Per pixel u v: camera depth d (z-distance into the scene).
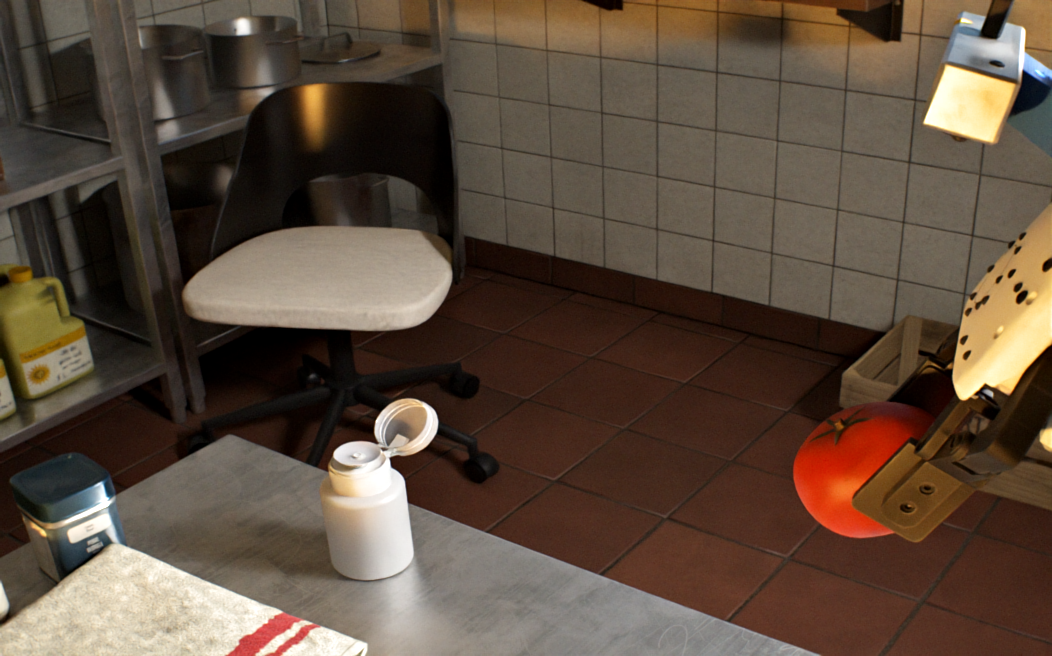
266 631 0.827
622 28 2.959
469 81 3.296
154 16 3.027
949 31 2.512
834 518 0.501
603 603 0.890
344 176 3.468
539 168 3.287
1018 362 0.423
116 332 2.892
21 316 2.486
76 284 3.058
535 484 2.539
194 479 1.056
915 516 0.469
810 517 2.396
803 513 2.410
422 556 0.948
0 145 2.595
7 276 2.619
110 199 2.950
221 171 3.089
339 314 2.294
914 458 0.466
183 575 0.881
